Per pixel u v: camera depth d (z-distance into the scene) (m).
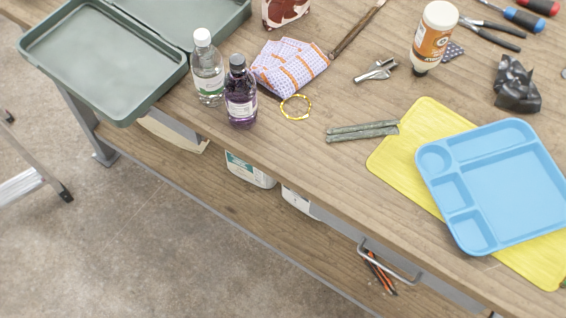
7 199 1.858
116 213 1.995
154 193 2.033
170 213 1.997
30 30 1.218
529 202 1.082
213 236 1.957
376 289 1.644
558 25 1.303
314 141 1.149
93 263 1.907
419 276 1.158
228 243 1.946
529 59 1.255
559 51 1.266
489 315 1.665
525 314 0.986
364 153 1.137
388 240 1.052
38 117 2.182
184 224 1.977
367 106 1.191
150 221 1.982
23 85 2.253
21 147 1.756
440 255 1.036
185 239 1.951
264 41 1.272
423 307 1.620
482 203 1.080
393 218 1.070
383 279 1.653
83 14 1.284
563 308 0.992
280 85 1.172
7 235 1.952
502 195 1.089
